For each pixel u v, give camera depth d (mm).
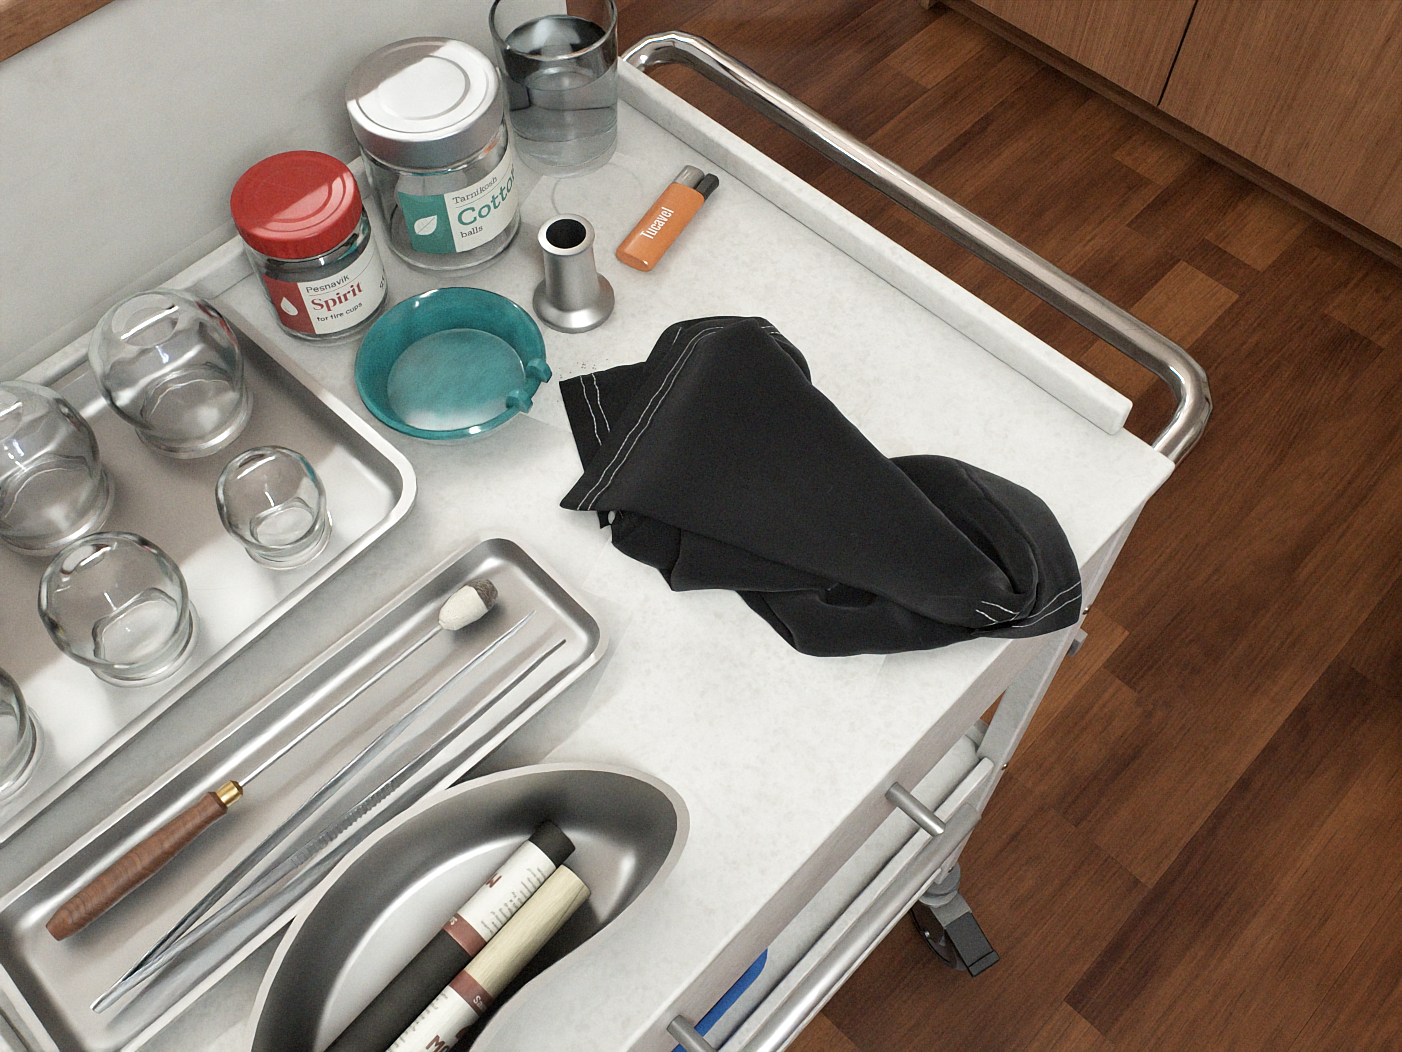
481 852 598
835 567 642
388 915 583
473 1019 546
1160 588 1646
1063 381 714
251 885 590
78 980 569
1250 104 1867
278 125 782
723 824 605
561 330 751
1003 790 1511
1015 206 1979
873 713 633
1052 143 2047
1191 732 1547
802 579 642
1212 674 1585
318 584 644
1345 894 1450
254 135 774
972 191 1995
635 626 657
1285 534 1686
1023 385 734
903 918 1436
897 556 653
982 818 1494
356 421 694
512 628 643
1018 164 2024
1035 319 1867
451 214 728
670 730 629
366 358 716
